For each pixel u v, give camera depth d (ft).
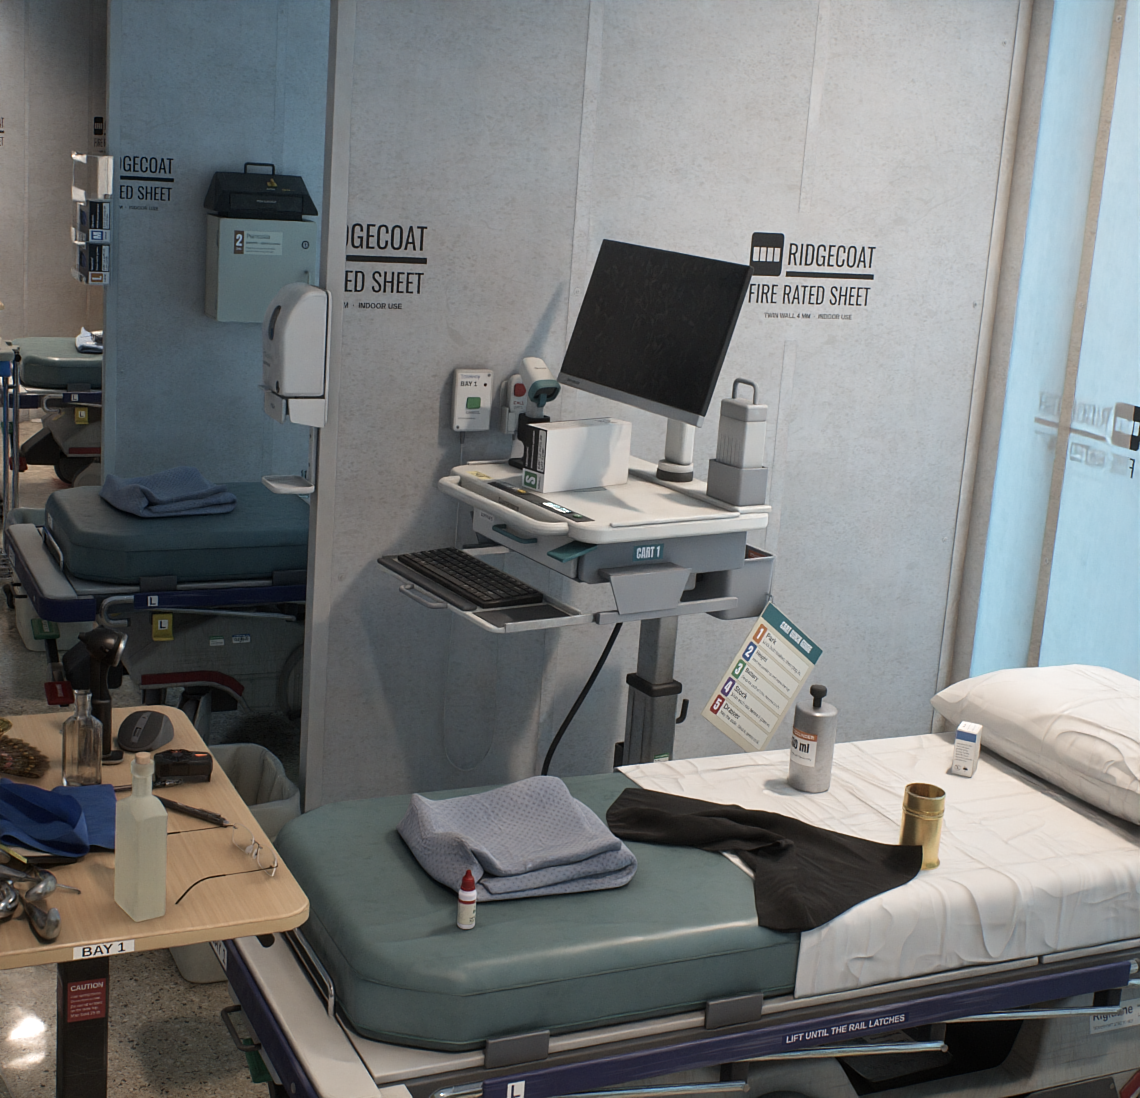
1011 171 14.023
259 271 19.274
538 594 11.105
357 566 12.344
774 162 13.073
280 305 11.757
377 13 11.524
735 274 11.058
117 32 18.641
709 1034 8.655
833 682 14.418
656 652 12.194
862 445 14.008
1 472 26.944
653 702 12.221
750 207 13.072
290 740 16.824
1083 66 13.274
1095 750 10.457
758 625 12.147
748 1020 8.743
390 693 12.681
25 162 30.000
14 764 8.064
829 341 13.645
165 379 19.703
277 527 15.844
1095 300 13.221
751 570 12.098
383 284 11.962
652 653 12.225
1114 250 13.025
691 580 12.105
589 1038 8.388
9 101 29.373
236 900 6.945
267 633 15.975
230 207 19.044
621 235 12.660
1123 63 12.888
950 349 14.170
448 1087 7.896
